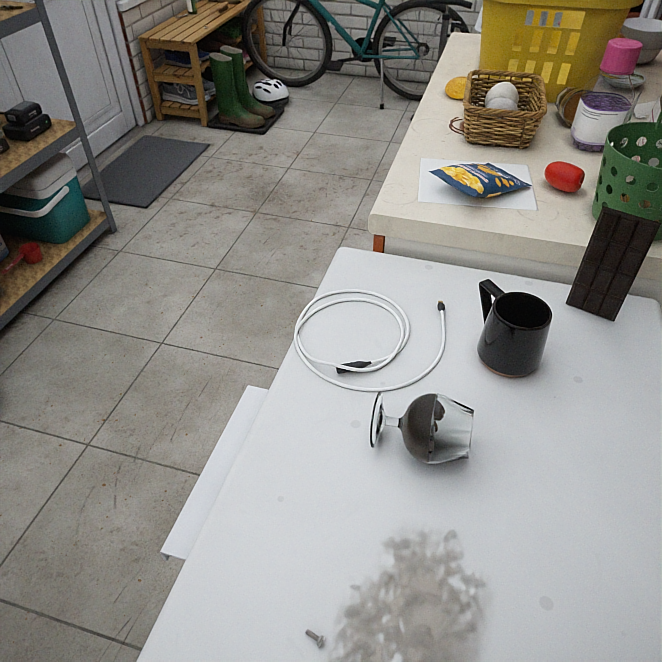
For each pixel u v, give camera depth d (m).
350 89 3.689
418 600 0.529
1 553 1.427
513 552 0.564
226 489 0.617
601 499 0.606
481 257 0.914
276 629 0.512
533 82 1.160
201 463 1.619
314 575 0.547
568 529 0.581
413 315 0.822
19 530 1.471
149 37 2.992
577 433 0.669
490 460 0.642
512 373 0.719
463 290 0.863
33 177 2.057
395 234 0.928
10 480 1.579
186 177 2.838
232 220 2.548
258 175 2.851
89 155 2.224
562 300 0.846
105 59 2.910
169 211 2.605
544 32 1.135
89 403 1.780
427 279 0.883
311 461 0.641
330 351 0.769
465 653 0.497
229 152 3.037
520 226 0.884
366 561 0.557
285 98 3.452
